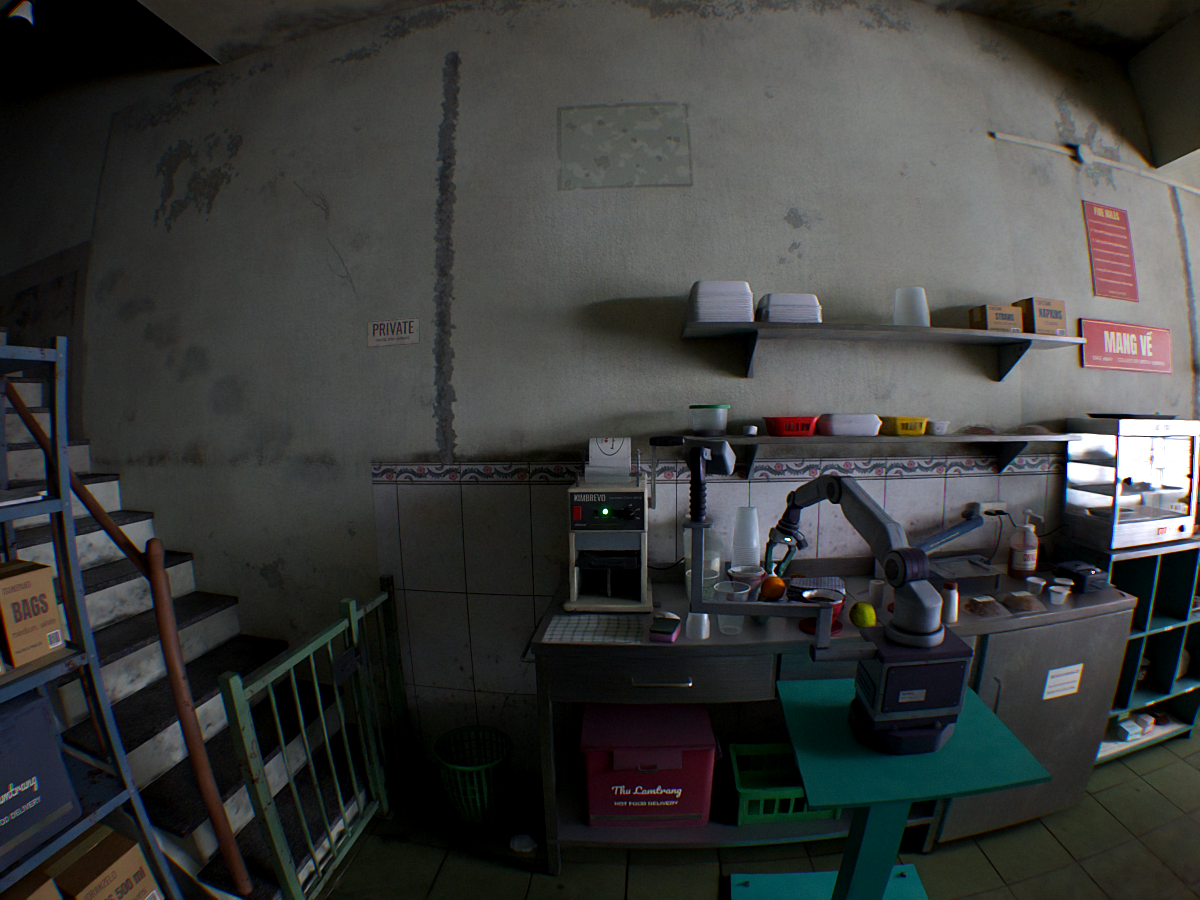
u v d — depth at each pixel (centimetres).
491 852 153.3
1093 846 107.6
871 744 93.5
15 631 75.8
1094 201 160.3
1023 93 160.3
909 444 176.0
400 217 187.7
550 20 177.6
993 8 151.8
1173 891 74.0
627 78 176.8
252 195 193.1
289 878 107.7
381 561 196.4
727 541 184.1
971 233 168.3
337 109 187.5
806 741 99.2
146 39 195.4
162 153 196.9
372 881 133.9
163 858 95.7
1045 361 168.2
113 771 110.1
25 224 209.9
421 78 183.7
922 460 175.6
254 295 195.3
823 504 180.3
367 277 190.2
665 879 140.3
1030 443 170.9
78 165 203.4
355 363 192.6
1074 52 154.4
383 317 190.5
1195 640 144.5
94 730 114.0
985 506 170.7
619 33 175.7
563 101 179.6
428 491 192.9
